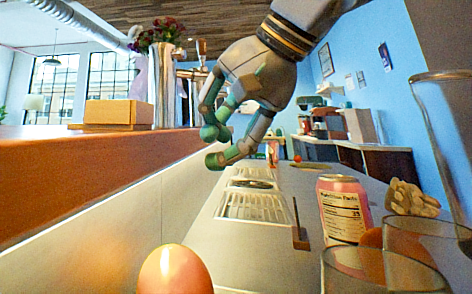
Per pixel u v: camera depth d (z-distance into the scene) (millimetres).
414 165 2512
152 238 367
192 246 479
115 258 272
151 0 3555
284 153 5634
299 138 4603
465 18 2255
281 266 415
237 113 6204
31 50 8569
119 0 3564
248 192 862
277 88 303
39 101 5278
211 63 6778
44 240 187
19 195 144
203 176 761
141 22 4335
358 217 384
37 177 157
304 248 467
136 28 1400
